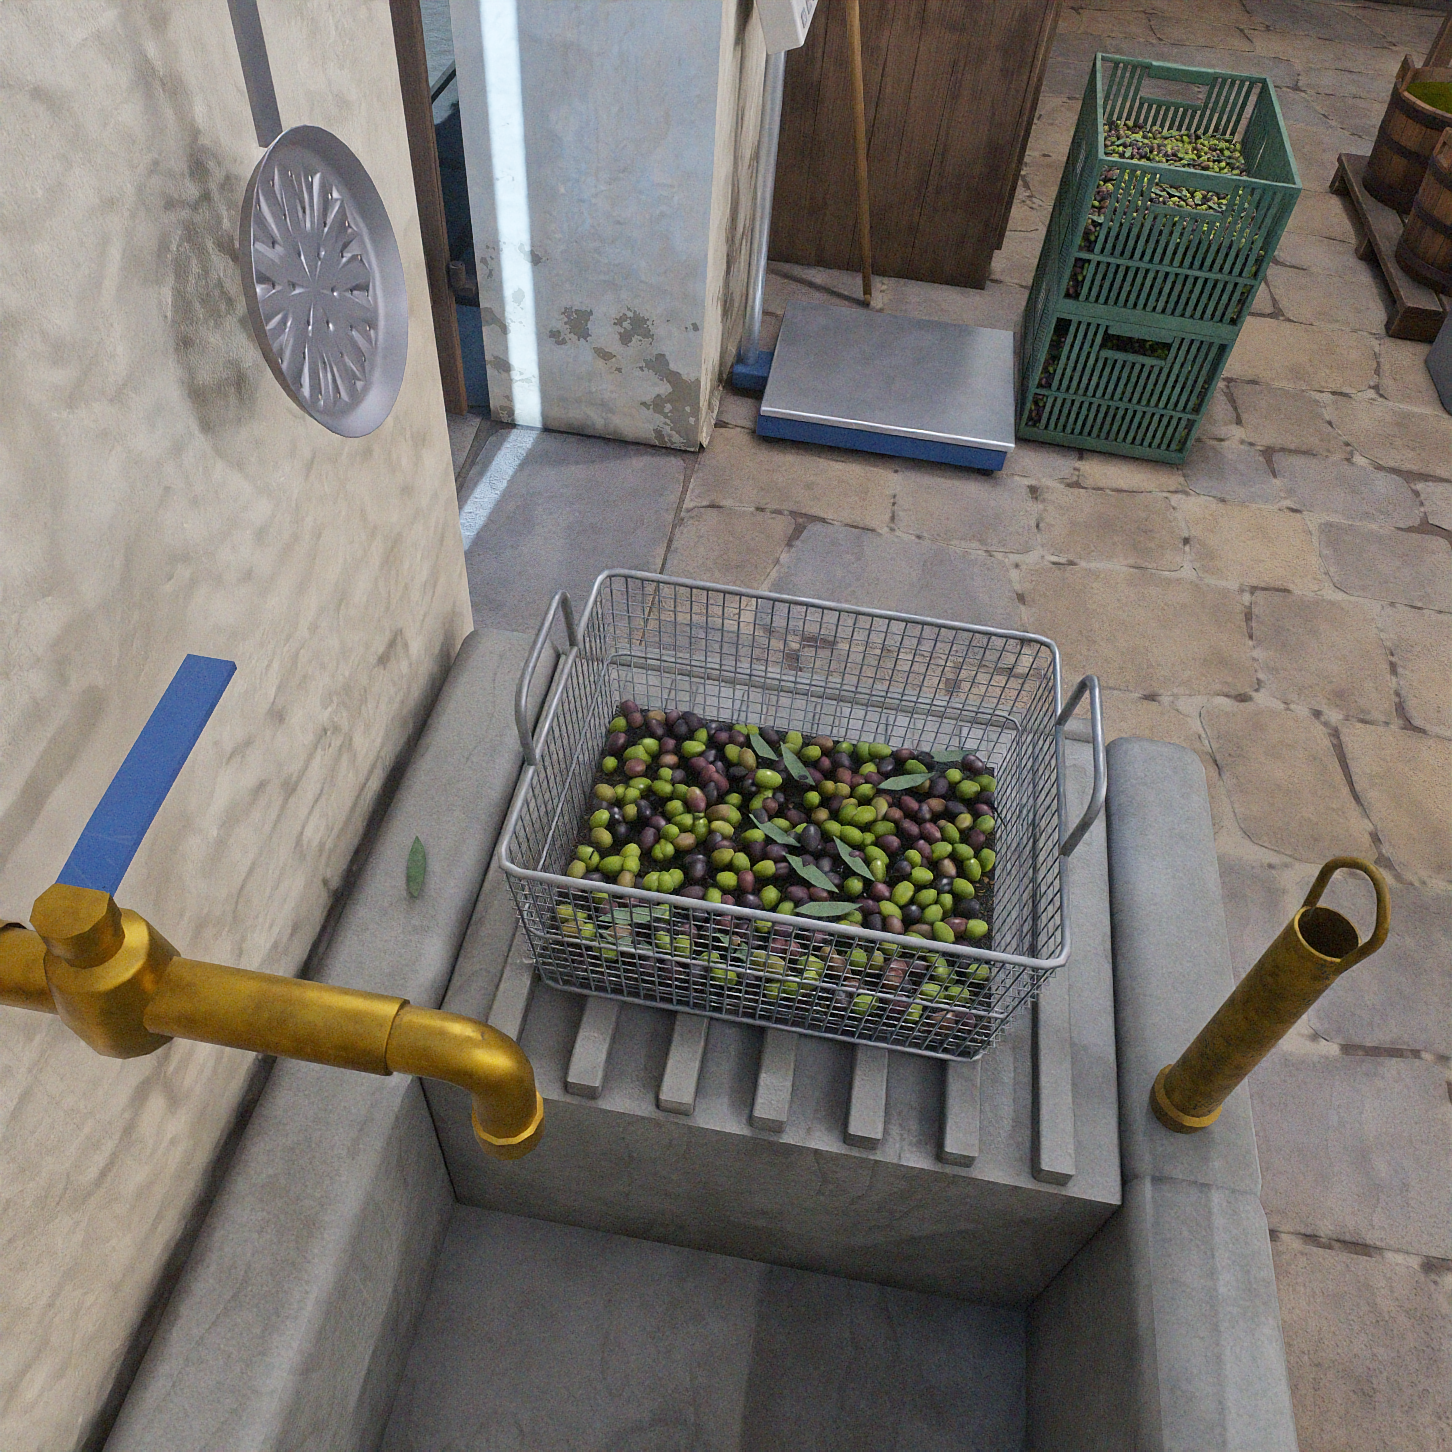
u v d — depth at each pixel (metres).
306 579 0.684
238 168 0.539
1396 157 3.165
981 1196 0.732
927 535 2.335
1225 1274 0.663
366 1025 0.395
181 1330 0.611
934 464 2.497
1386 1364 1.387
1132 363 2.427
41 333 0.428
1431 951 1.769
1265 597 2.280
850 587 2.219
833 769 0.856
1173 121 2.509
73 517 0.463
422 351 0.807
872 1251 0.837
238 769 0.638
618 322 2.268
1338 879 1.847
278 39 0.555
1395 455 2.624
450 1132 0.797
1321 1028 1.673
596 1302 0.868
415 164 2.085
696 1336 0.857
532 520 2.286
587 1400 0.826
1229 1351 0.637
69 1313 0.558
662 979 0.736
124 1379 0.624
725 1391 0.835
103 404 0.470
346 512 0.724
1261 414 2.700
